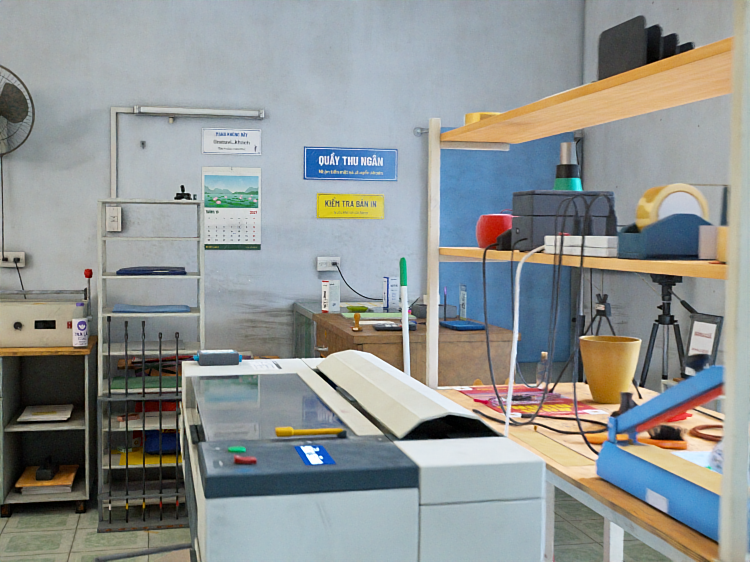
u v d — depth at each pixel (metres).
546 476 1.833
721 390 1.350
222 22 4.830
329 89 4.967
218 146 4.851
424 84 5.077
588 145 5.209
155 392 4.590
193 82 4.813
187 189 4.833
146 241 4.801
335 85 4.973
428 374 2.550
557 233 1.945
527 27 5.188
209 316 4.889
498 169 5.094
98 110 4.719
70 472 4.468
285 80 4.914
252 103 4.883
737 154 1.193
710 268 1.298
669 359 4.393
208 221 4.860
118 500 4.206
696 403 1.412
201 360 2.117
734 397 1.201
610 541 2.658
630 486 1.533
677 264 1.380
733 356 1.202
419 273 5.123
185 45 4.795
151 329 4.828
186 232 4.843
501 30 5.156
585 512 4.360
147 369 4.560
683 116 4.271
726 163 3.950
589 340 2.347
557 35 5.228
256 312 4.941
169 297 4.840
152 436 4.308
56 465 4.431
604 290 5.028
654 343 4.118
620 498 1.525
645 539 1.463
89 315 4.397
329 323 3.863
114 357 4.795
